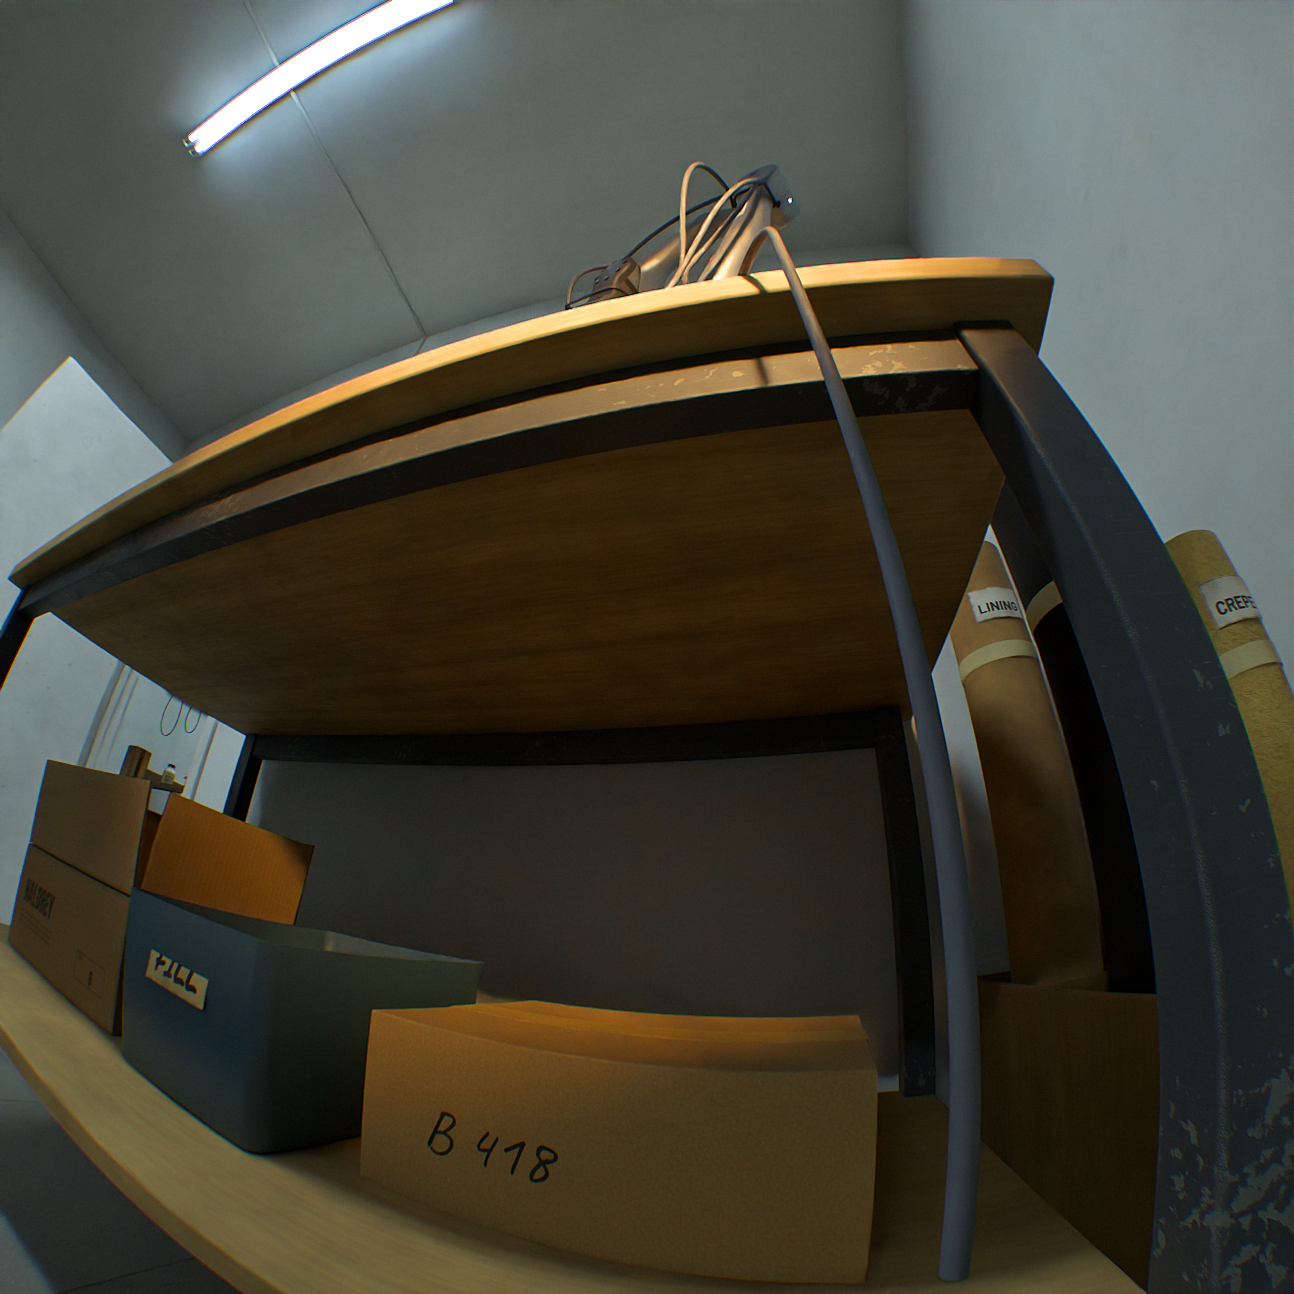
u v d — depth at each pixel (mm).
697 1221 195
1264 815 109
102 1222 219
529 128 1418
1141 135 440
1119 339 723
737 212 474
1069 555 199
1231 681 329
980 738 626
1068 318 870
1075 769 381
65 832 442
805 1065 244
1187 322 531
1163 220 491
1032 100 657
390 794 967
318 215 1610
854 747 754
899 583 120
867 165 1461
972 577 698
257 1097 242
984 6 604
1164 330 592
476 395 349
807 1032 345
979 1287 120
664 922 743
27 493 1162
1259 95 208
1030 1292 103
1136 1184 151
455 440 331
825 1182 192
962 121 966
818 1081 226
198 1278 219
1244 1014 82
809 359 290
